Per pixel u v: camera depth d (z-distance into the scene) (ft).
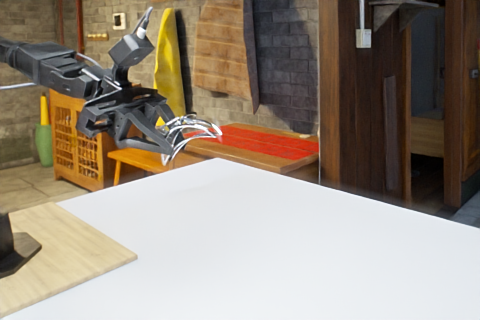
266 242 2.706
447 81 10.502
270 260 2.485
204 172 4.154
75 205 3.353
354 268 2.388
